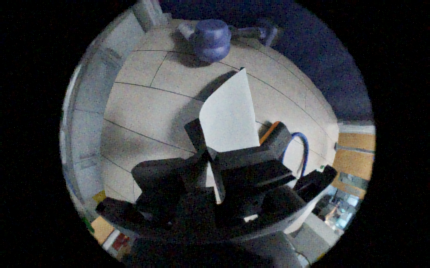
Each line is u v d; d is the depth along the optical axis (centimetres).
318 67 15.3
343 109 20.4
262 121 21.0
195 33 9.8
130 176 17.8
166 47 16.1
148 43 14.9
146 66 16.0
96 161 38.3
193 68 17.8
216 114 14.9
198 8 11.0
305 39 10.1
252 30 11.4
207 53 13.1
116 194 17.2
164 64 16.7
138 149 17.7
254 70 19.6
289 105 21.8
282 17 7.7
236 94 15.1
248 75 19.5
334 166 78.0
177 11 11.3
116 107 15.8
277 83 20.8
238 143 16.0
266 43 14.3
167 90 17.6
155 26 13.9
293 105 22.0
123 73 14.9
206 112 13.6
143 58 15.4
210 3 9.1
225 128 15.7
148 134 17.9
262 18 9.4
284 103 21.5
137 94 16.5
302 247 51.6
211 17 14.2
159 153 18.5
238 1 7.4
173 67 17.1
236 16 12.6
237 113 15.7
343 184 51.1
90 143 31.7
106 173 16.3
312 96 23.3
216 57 14.1
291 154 23.3
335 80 13.6
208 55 13.5
